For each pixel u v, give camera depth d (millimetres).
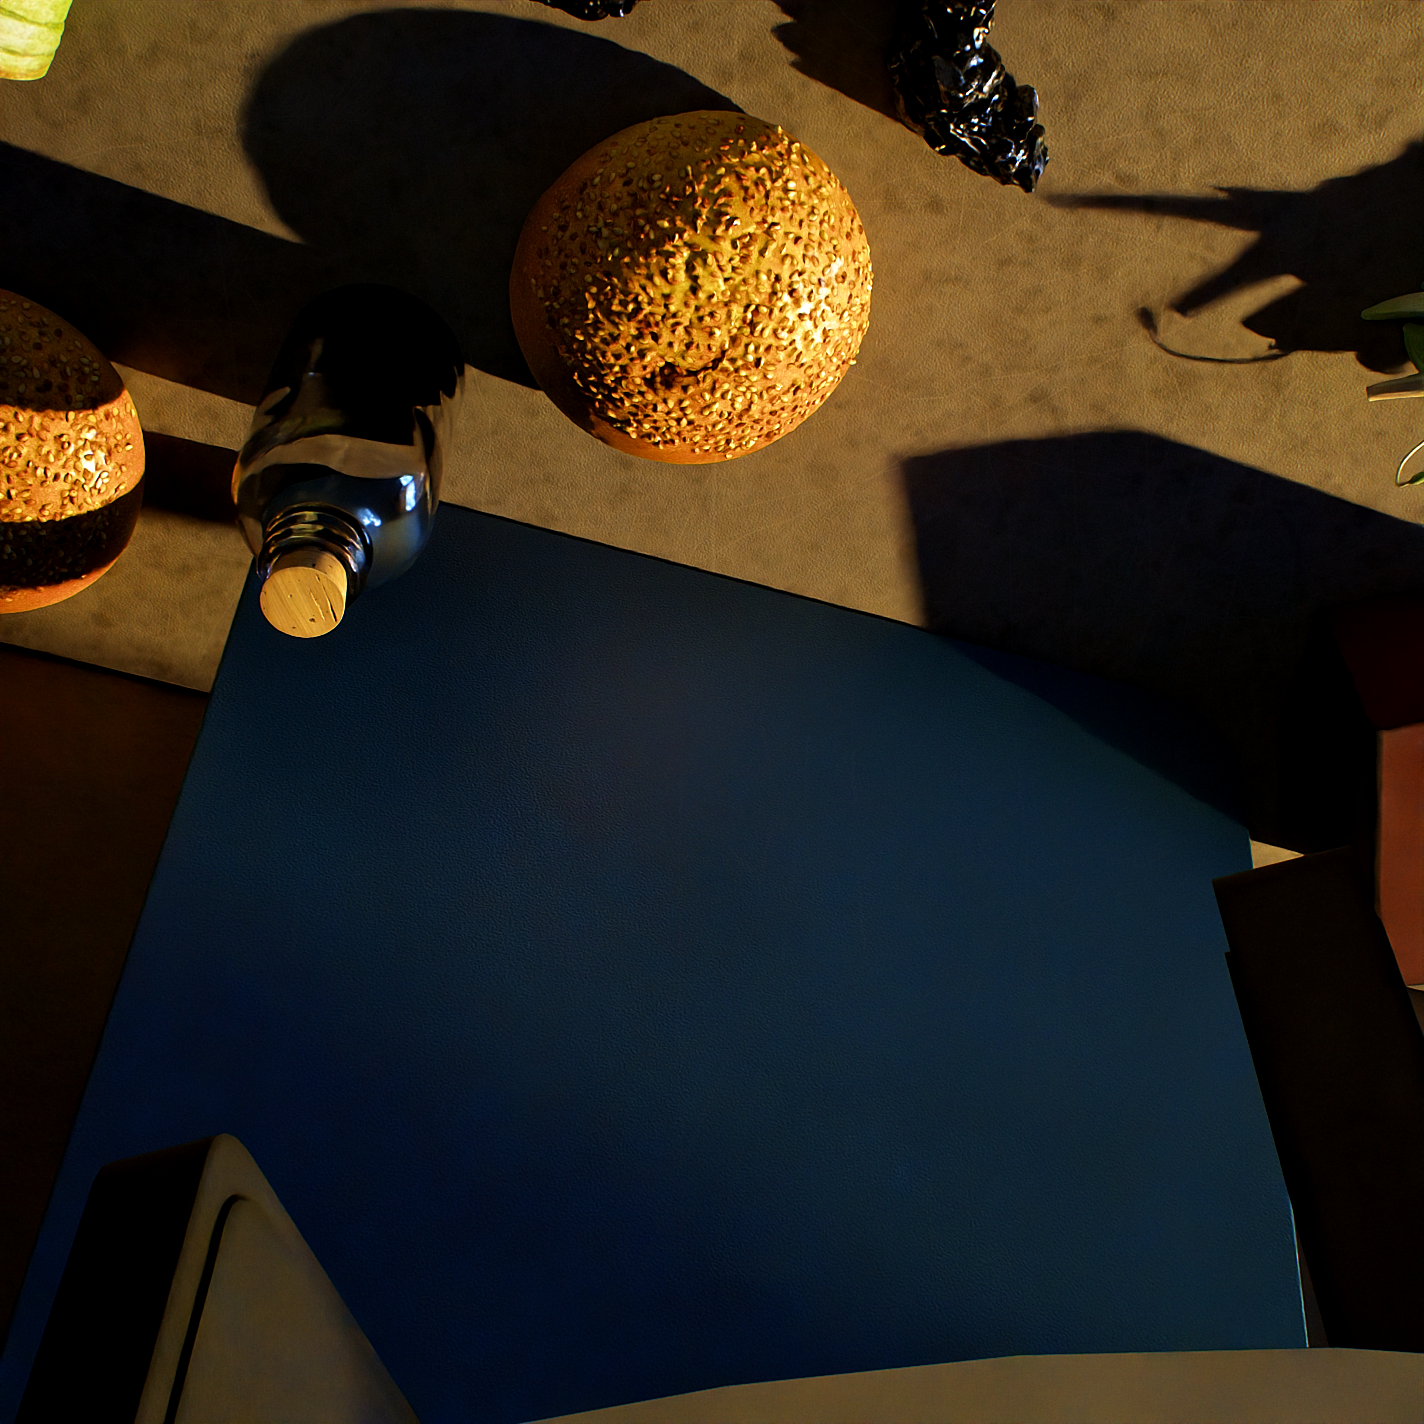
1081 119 463
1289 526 515
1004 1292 417
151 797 511
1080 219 475
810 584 525
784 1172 420
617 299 449
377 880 439
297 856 437
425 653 481
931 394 498
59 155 470
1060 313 487
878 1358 400
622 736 481
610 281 448
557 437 505
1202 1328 423
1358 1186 54
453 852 448
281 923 426
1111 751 520
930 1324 408
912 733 506
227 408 502
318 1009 416
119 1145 387
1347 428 501
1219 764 528
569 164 470
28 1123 425
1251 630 530
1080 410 500
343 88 461
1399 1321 51
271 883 431
